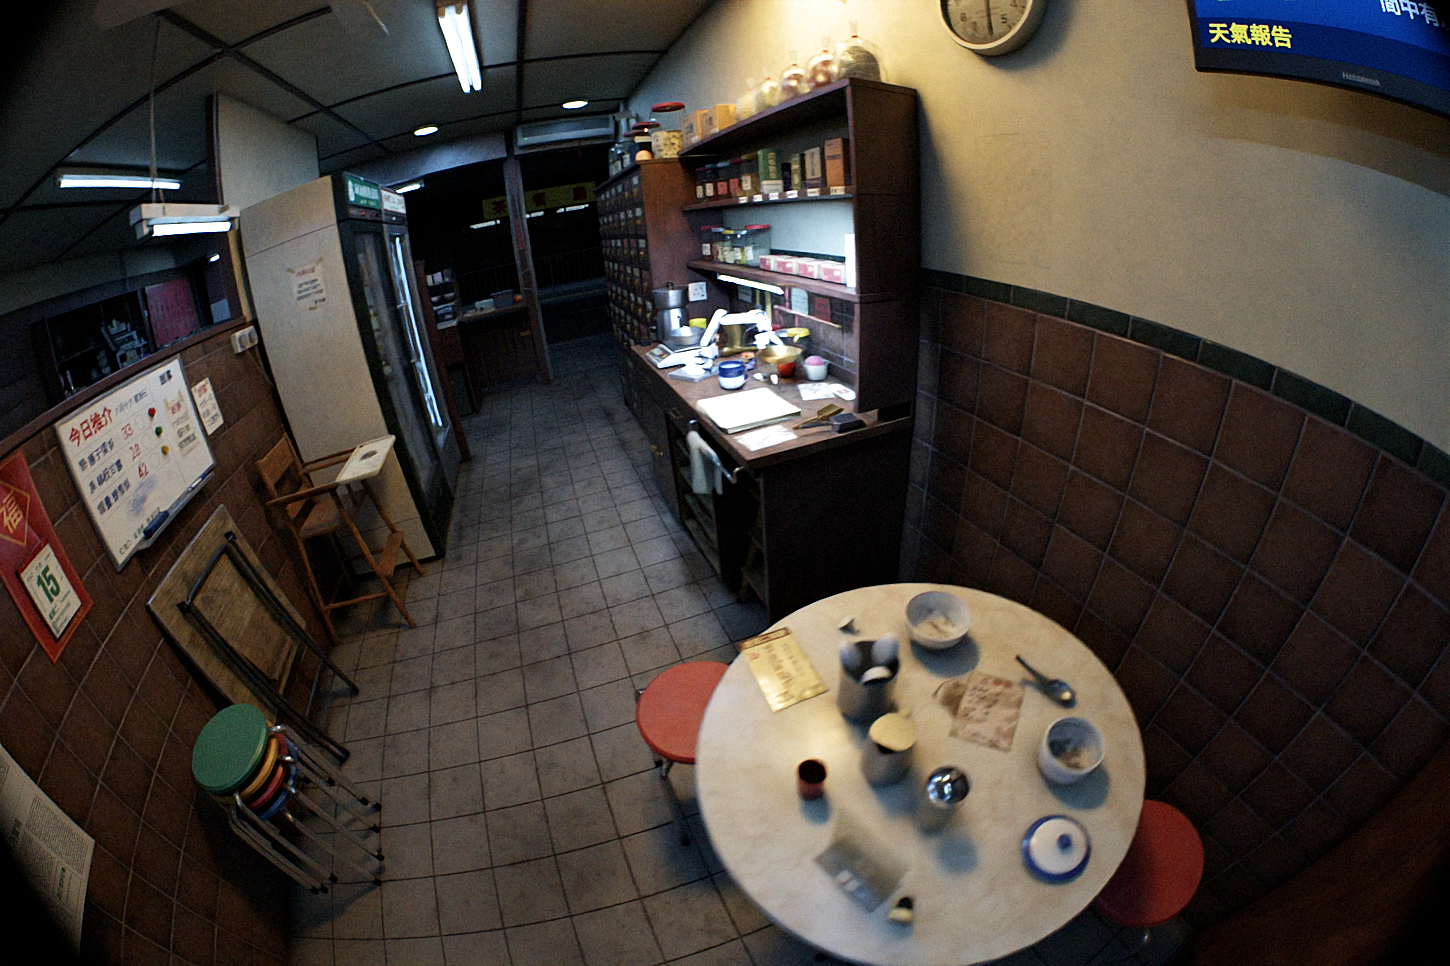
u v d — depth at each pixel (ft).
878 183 3.623
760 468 4.346
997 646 2.669
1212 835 1.881
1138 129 1.902
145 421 2.607
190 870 1.343
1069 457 3.177
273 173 5.308
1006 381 3.596
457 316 13.860
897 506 5.226
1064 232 2.701
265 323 5.065
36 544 1.001
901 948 1.277
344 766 4.015
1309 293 1.291
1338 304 1.140
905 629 2.911
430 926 2.615
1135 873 1.734
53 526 1.226
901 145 3.548
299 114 5.448
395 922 2.544
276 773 2.396
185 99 2.704
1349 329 1.111
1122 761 1.779
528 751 4.581
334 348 5.738
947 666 2.605
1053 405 3.218
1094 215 2.440
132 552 2.178
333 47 3.879
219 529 3.666
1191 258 1.922
